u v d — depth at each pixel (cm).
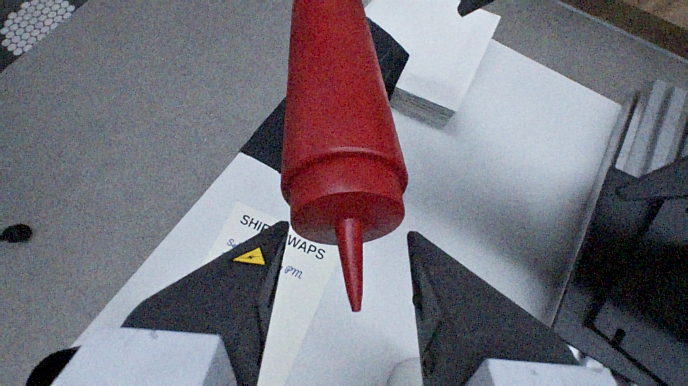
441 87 35.3
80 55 132.9
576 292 28.7
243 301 7.0
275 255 9.2
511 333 6.6
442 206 36.1
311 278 33.8
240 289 7.4
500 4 137.4
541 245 34.6
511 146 38.3
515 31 132.7
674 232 29.3
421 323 8.9
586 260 29.6
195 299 6.9
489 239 34.9
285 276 33.9
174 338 5.0
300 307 32.9
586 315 28.1
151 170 116.2
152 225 109.8
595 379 5.0
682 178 7.1
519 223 35.4
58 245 108.2
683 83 123.5
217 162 116.7
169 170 116.0
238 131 120.5
